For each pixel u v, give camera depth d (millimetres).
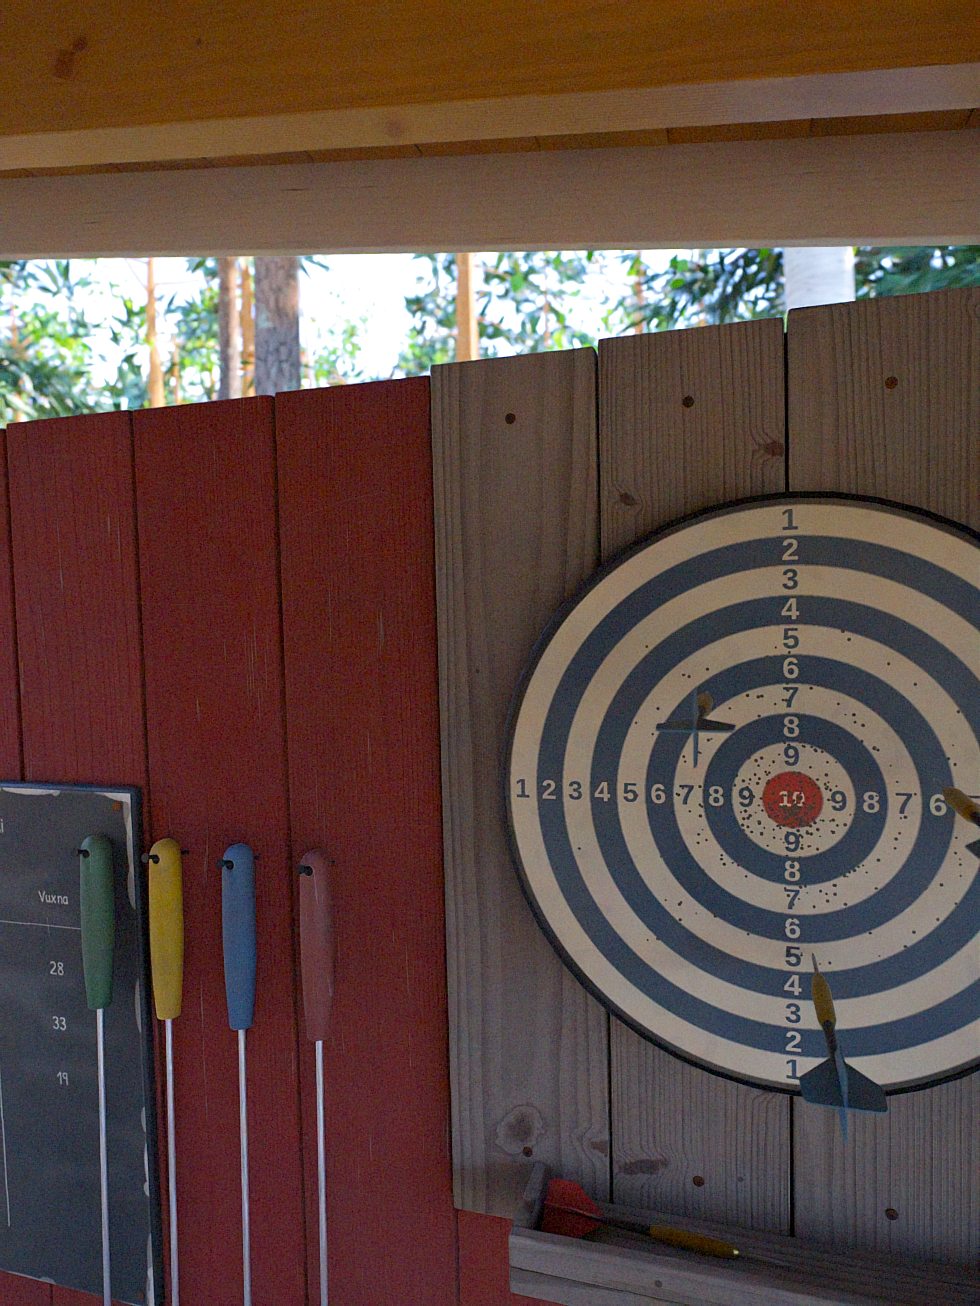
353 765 582
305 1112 609
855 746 443
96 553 636
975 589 422
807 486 471
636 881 481
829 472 467
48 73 631
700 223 770
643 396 494
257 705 602
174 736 624
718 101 514
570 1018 529
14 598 665
